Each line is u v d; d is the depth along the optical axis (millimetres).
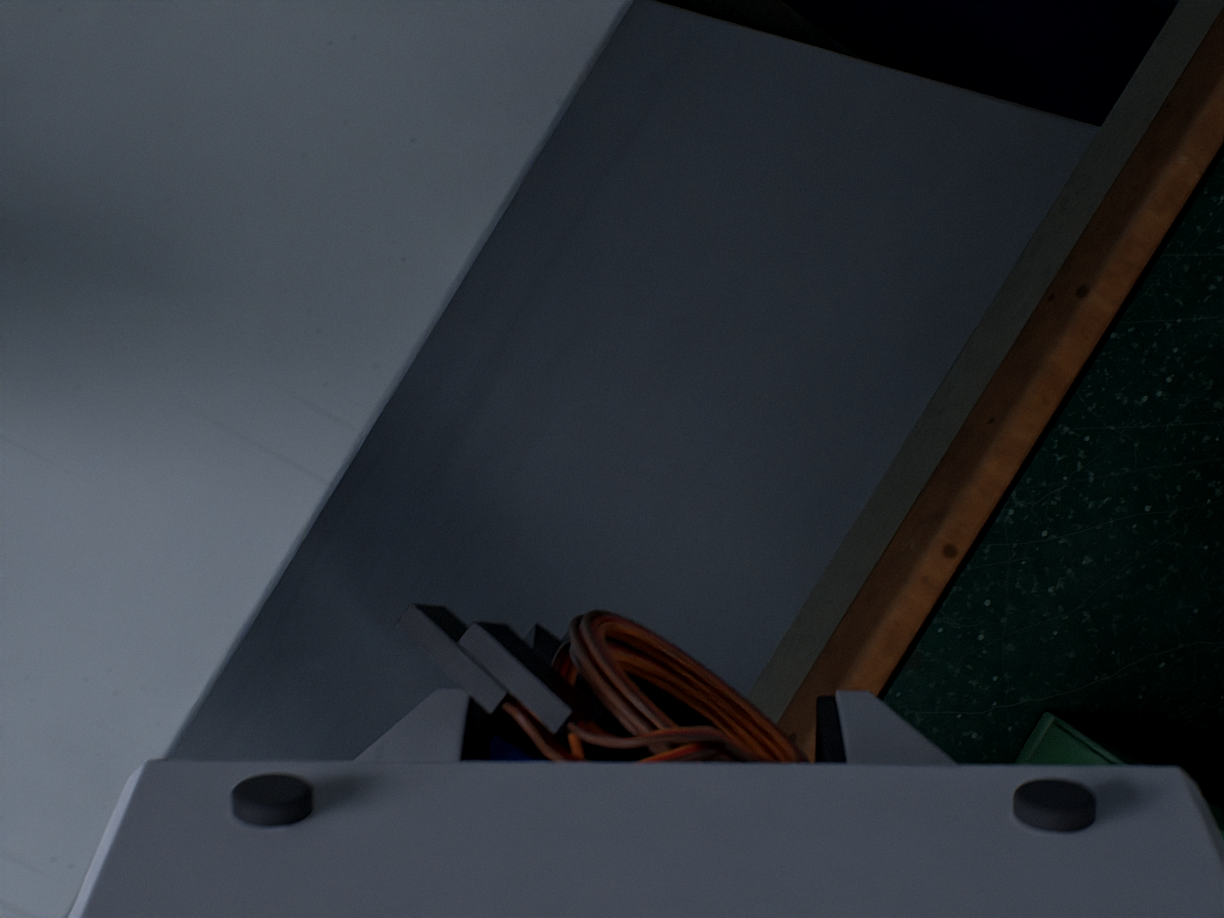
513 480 865
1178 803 197
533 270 933
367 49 332
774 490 729
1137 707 552
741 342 785
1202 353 535
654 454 796
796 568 701
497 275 957
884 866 187
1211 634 554
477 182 342
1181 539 545
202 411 337
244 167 331
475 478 890
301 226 335
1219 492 545
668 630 740
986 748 541
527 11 339
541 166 973
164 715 346
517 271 944
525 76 341
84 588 337
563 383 870
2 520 331
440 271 344
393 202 339
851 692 272
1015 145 714
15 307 325
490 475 881
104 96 322
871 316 732
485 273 967
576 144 956
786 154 820
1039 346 527
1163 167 523
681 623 736
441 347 967
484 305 954
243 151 330
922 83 772
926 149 752
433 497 910
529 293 927
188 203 329
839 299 751
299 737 904
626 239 884
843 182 782
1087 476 532
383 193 338
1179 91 531
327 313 339
